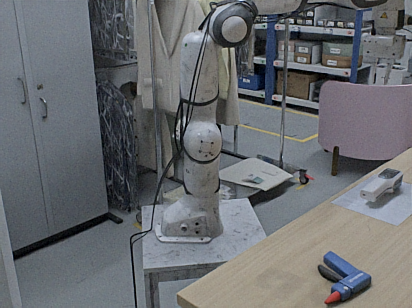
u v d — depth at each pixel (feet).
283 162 11.613
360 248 3.971
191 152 4.333
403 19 4.371
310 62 16.576
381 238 4.113
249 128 15.458
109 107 9.214
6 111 7.607
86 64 8.440
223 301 3.362
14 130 7.780
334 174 11.710
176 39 7.839
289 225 4.351
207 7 7.619
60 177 8.619
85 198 9.129
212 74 4.323
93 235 9.275
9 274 6.309
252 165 11.390
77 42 8.209
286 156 13.057
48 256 8.608
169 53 8.081
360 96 10.730
